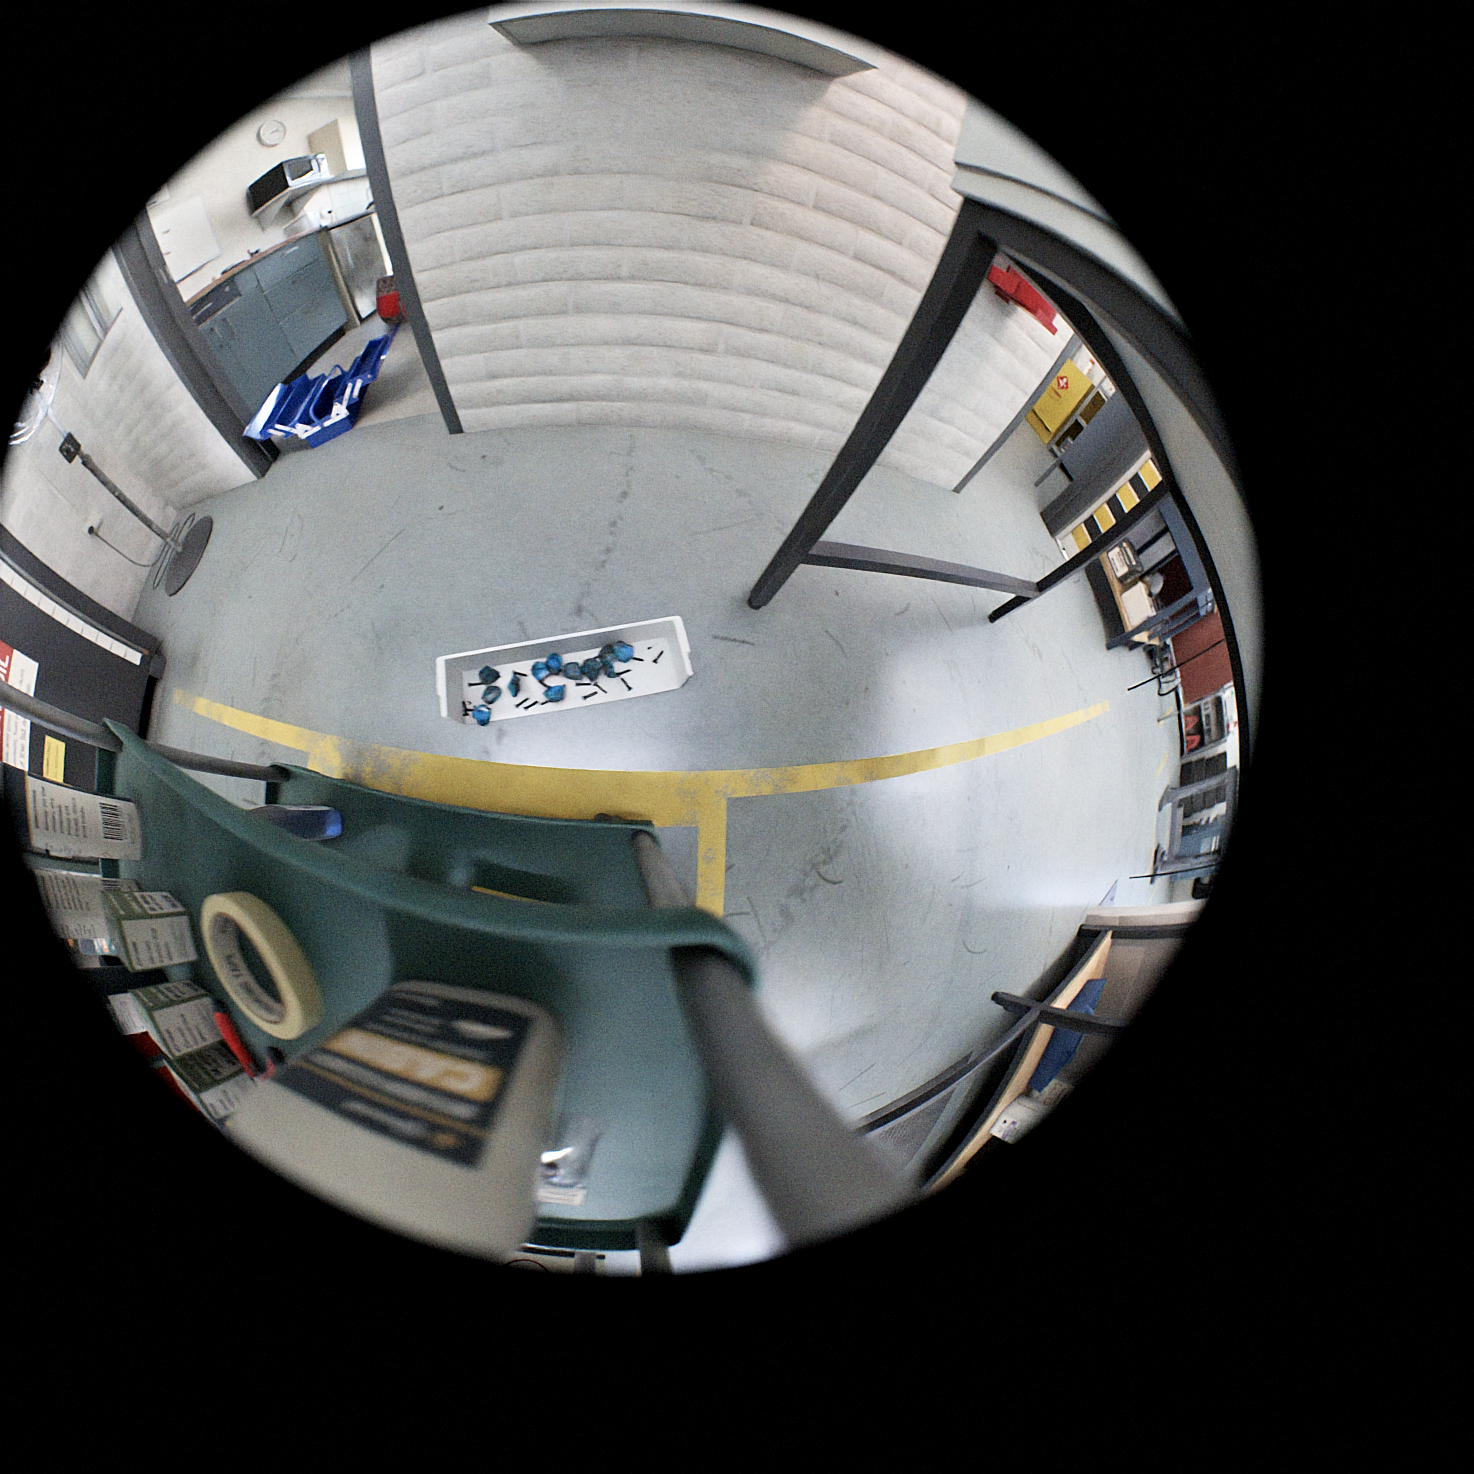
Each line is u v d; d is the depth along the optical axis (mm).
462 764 609
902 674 692
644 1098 86
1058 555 931
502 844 424
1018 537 923
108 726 106
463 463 890
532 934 105
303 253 736
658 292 569
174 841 106
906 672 694
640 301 593
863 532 840
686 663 597
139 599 719
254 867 120
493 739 629
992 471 1086
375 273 1390
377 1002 82
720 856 560
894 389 249
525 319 629
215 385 526
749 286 527
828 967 455
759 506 849
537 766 614
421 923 126
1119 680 680
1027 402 499
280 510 852
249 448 809
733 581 763
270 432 793
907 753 623
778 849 562
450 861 409
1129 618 601
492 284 530
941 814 565
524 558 772
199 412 532
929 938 447
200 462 726
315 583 745
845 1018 391
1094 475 591
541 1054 78
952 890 488
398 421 989
